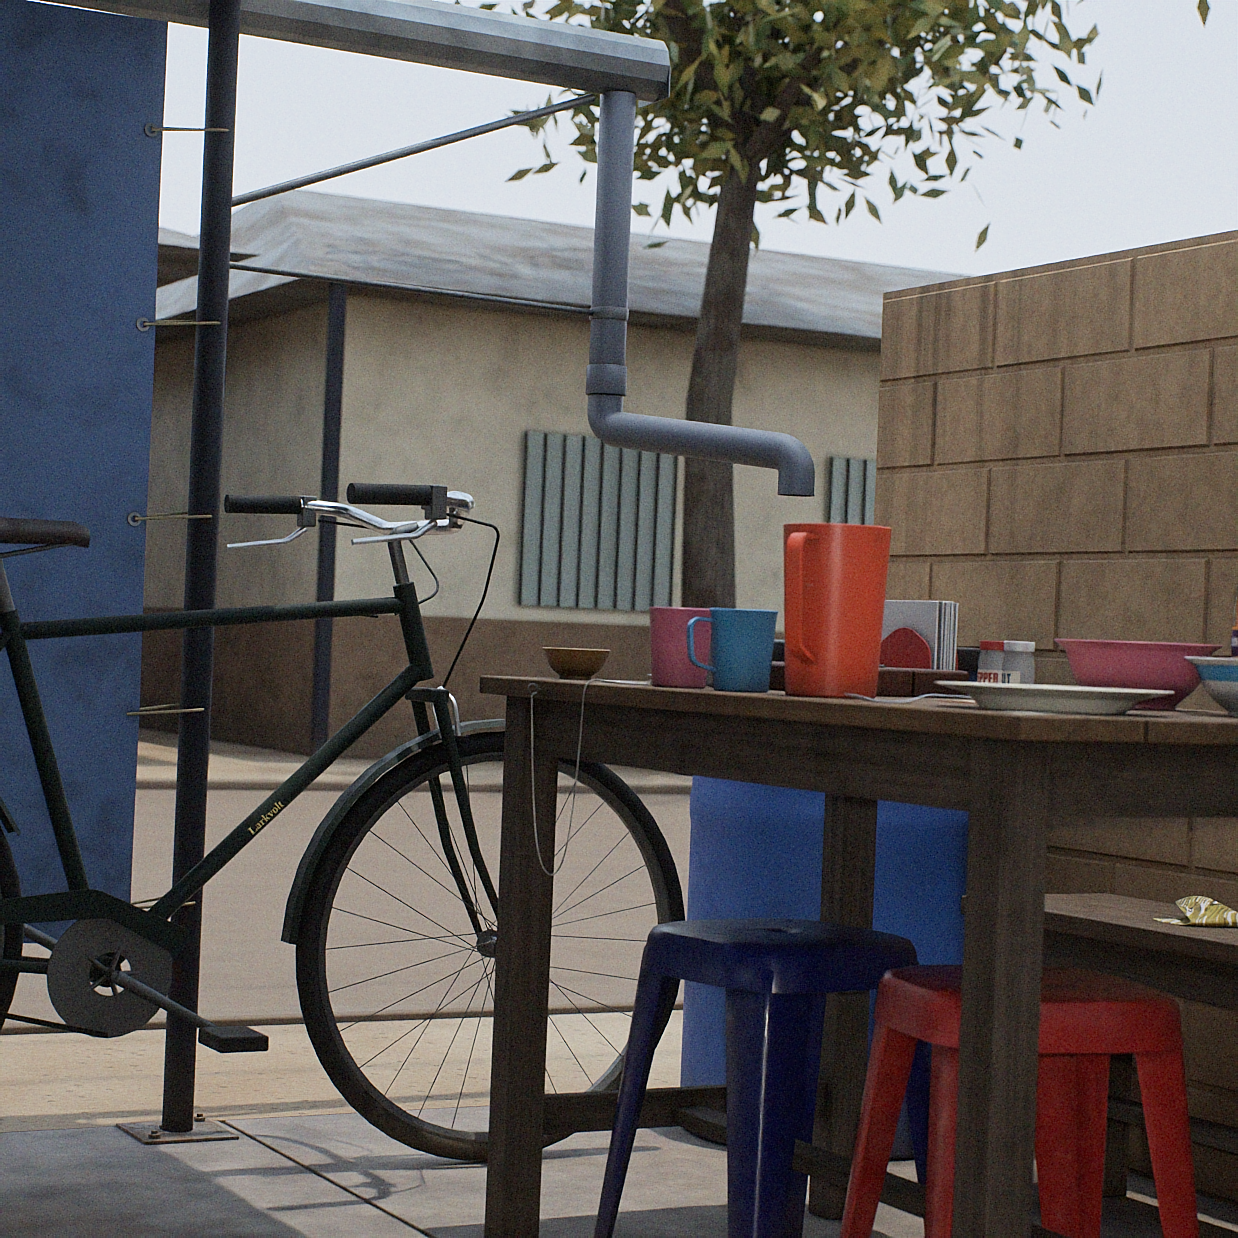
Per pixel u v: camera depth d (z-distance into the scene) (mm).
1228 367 3826
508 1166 3304
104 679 3894
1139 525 3992
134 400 3912
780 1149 2994
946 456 4457
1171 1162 2683
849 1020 3552
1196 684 2876
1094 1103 2923
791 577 2749
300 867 3705
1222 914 3446
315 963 3693
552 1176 3754
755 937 3105
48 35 3843
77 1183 3577
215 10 3953
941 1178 2640
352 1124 4086
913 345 4558
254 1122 4069
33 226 3835
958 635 4402
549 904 3328
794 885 3969
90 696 3884
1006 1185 2406
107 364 3891
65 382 3860
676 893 3977
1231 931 3391
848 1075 3552
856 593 2780
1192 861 3859
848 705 2603
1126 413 4029
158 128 3919
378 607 3738
